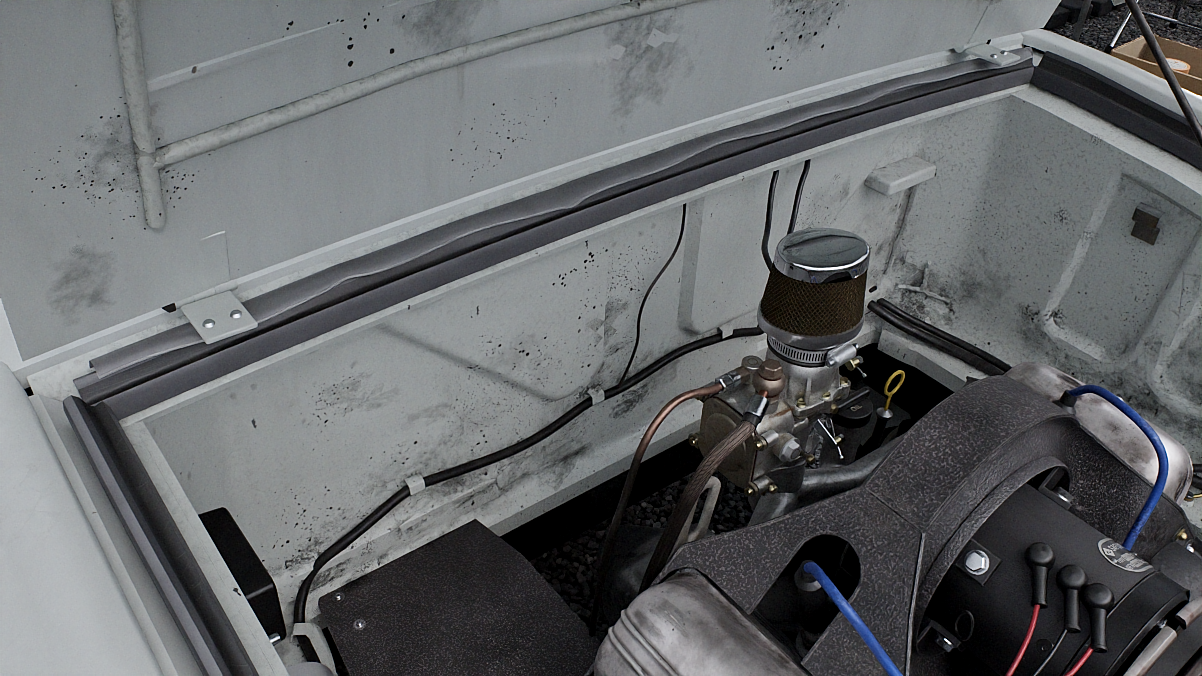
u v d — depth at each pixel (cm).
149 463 62.7
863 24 95.8
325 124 64.7
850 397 105.0
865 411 104.7
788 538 73.4
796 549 72.7
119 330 66.7
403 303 74.6
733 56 87.4
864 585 69.4
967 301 128.4
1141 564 69.7
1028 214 117.2
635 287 100.8
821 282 76.4
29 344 60.7
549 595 95.0
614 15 74.9
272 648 54.5
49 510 54.5
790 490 90.9
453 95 70.5
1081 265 115.4
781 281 78.0
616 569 114.8
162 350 65.3
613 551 119.9
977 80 109.5
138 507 56.5
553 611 93.6
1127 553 70.6
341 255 74.5
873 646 64.0
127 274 62.0
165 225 61.4
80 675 48.0
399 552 98.2
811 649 69.8
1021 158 115.5
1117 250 111.3
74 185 54.9
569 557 167.5
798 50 92.5
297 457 84.6
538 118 77.5
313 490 87.6
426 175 73.8
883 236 125.6
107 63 51.1
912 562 68.2
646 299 100.7
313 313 70.4
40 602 50.8
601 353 100.8
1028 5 110.1
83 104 51.8
